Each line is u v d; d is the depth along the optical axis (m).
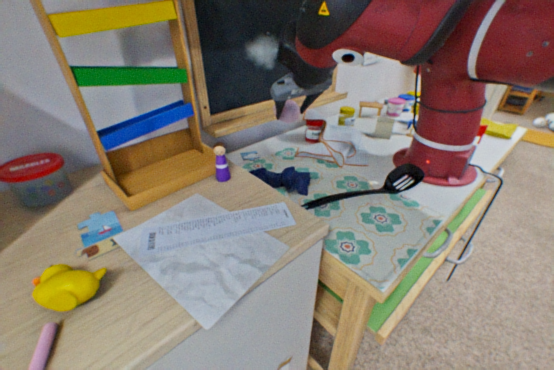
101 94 0.539
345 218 0.550
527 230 1.571
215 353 0.350
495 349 1.024
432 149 0.652
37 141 0.503
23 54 0.447
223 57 0.670
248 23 0.678
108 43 0.513
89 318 0.290
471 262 1.367
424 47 0.356
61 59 0.369
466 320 1.114
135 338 0.272
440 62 0.526
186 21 0.574
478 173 0.707
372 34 0.347
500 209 1.731
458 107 0.588
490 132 0.913
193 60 0.616
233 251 0.369
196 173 0.504
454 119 0.601
